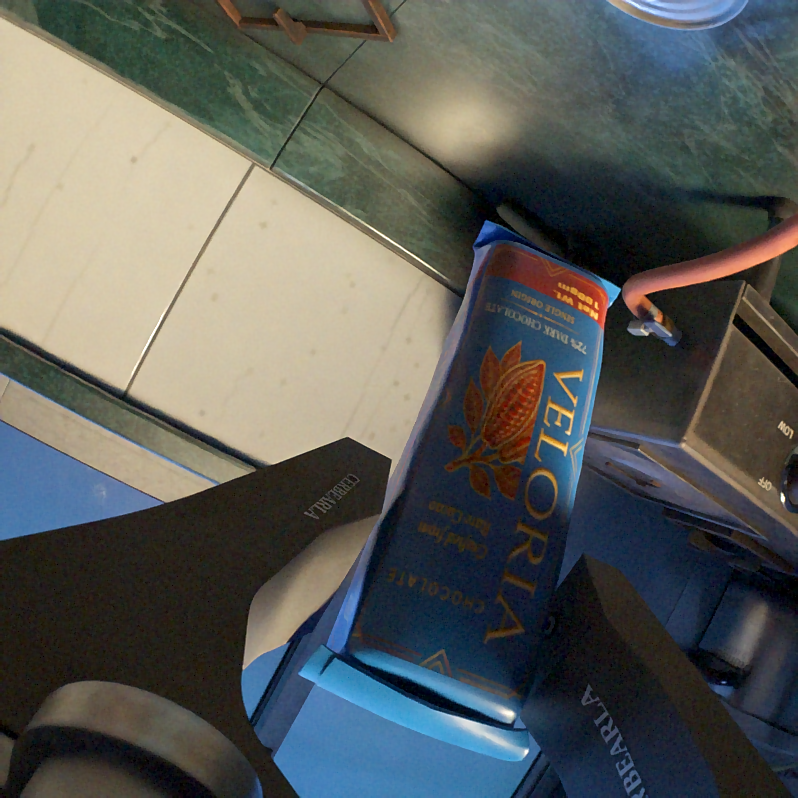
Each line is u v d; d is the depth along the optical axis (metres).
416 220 0.713
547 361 0.133
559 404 0.128
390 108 0.642
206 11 0.597
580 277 0.151
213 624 0.058
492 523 0.109
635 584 0.939
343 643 0.103
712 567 1.012
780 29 0.297
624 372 0.498
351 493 0.095
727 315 0.422
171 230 0.632
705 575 1.007
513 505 0.112
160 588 0.059
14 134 0.556
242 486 0.082
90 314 0.610
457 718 0.092
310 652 0.874
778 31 0.299
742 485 0.437
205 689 0.051
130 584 0.057
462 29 0.460
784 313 0.604
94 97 0.582
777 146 0.393
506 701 0.094
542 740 0.099
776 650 0.648
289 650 0.902
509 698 0.094
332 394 0.719
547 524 0.113
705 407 0.415
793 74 0.323
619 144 0.504
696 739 0.075
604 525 0.897
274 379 0.692
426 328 0.753
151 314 0.634
